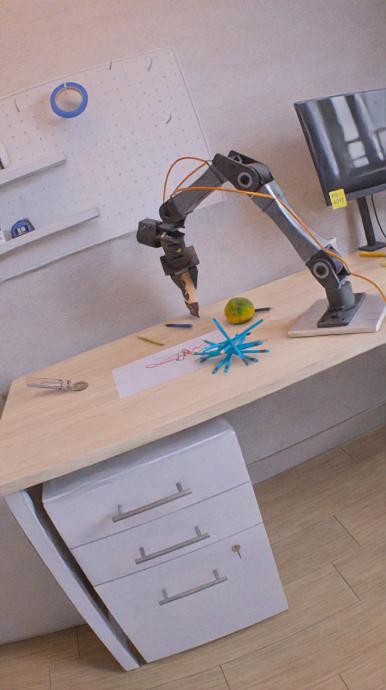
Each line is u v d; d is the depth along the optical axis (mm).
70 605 1256
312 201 1574
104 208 1408
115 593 1013
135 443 889
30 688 1109
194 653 1137
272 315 1268
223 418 1032
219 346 1107
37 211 1364
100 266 1477
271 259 1595
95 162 1364
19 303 1448
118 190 1403
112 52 1298
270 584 1111
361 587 1169
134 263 1499
